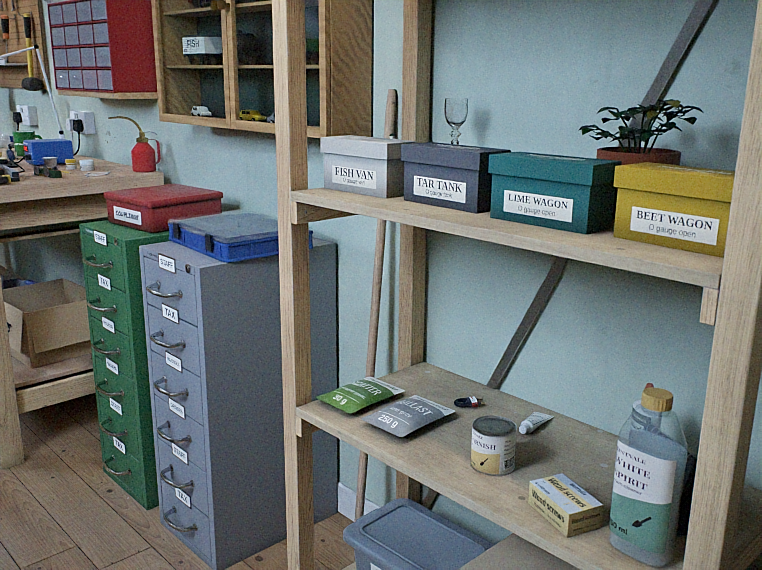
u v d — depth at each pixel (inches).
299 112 54.63
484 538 68.74
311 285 75.36
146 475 83.74
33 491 88.43
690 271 34.03
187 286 68.21
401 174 53.09
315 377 78.21
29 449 98.24
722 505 34.86
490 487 48.58
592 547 42.49
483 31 58.96
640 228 39.24
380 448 53.51
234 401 71.57
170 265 69.74
